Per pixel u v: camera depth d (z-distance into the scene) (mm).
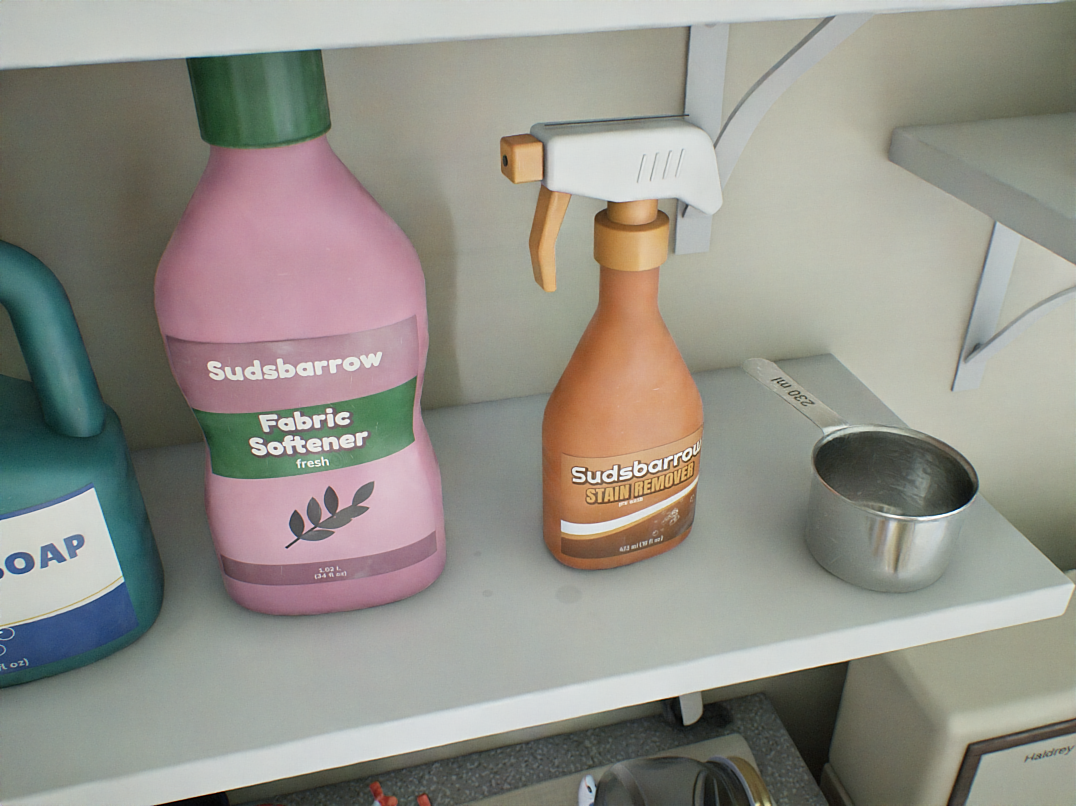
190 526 527
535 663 439
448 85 523
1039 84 612
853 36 564
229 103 342
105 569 421
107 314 544
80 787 388
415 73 515
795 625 458
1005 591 475
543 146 378
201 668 439
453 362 614
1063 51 603
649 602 472
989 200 524
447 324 599
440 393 624
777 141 588
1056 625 687
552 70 532
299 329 382
